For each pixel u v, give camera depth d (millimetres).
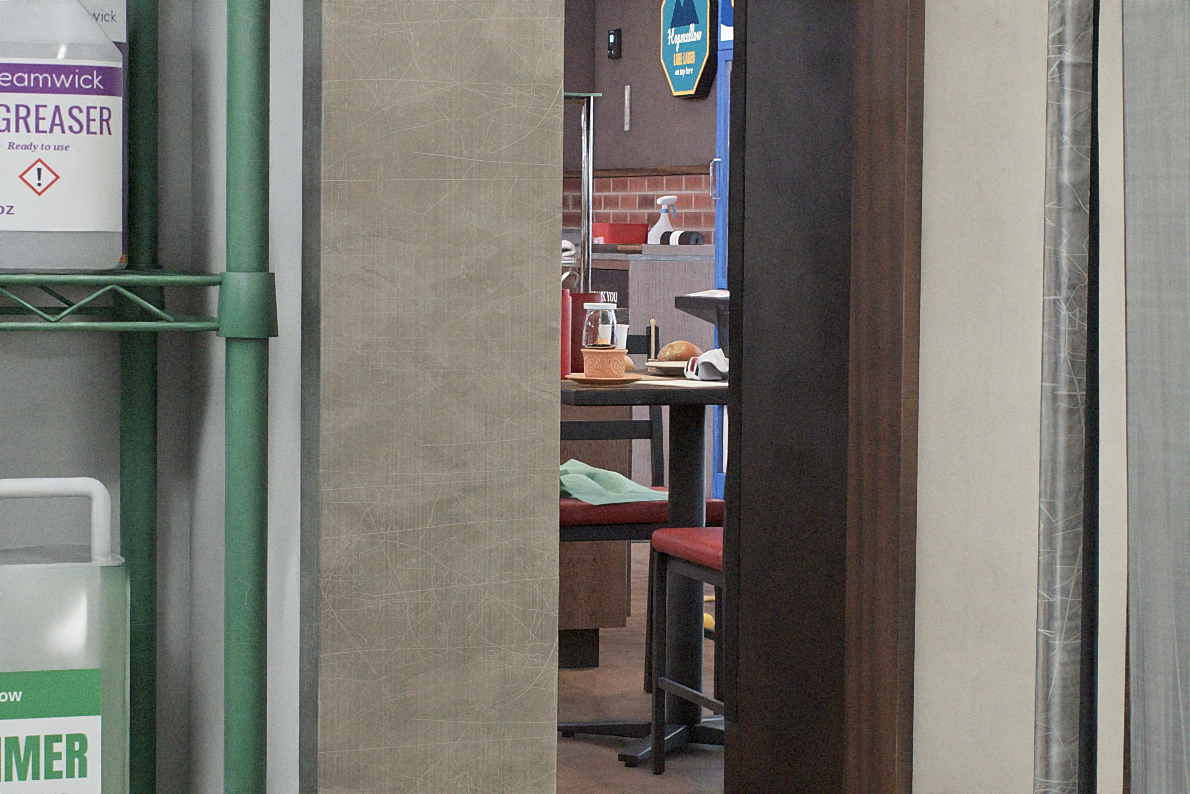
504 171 1781
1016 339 3308
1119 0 3094
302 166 1784
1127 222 718
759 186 4285
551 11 1786
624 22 12977
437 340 1773
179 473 2133
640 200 12777
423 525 1776
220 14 2037
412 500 1773
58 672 1788
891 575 3556
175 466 2132
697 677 6149
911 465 3535
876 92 3583
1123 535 3096
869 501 3611
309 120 1768
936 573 3495
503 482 1791
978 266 3390
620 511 6372
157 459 2127
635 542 10176
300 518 1796
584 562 7210
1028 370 3283
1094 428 753
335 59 1742
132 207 2072
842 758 4040
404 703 1778
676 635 6140
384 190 1757
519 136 1783
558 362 1799
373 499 1765
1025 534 3292
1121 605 3101
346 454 1758
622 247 11778
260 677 1797
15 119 1768
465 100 1770
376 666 1771
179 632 2140
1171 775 710
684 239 11586
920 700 3537
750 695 4332
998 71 3342
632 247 11676
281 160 1886
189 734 2146
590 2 13305
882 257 3571
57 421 2102
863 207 3619
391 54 1754
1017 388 3307
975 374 3399
